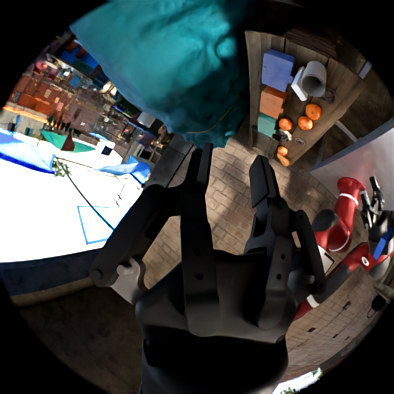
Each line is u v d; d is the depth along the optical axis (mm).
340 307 441
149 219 51
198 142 865
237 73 417
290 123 420
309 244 51
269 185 69
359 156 199
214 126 709
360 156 194
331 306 522
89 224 1501
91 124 4565
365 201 120
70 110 2963
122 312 878
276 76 224
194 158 78
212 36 219
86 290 793
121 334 602
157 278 1274
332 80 109
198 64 311
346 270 191
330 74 98
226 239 1054
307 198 834
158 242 1289
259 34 120
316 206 796
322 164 471
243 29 242
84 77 598
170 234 1243
